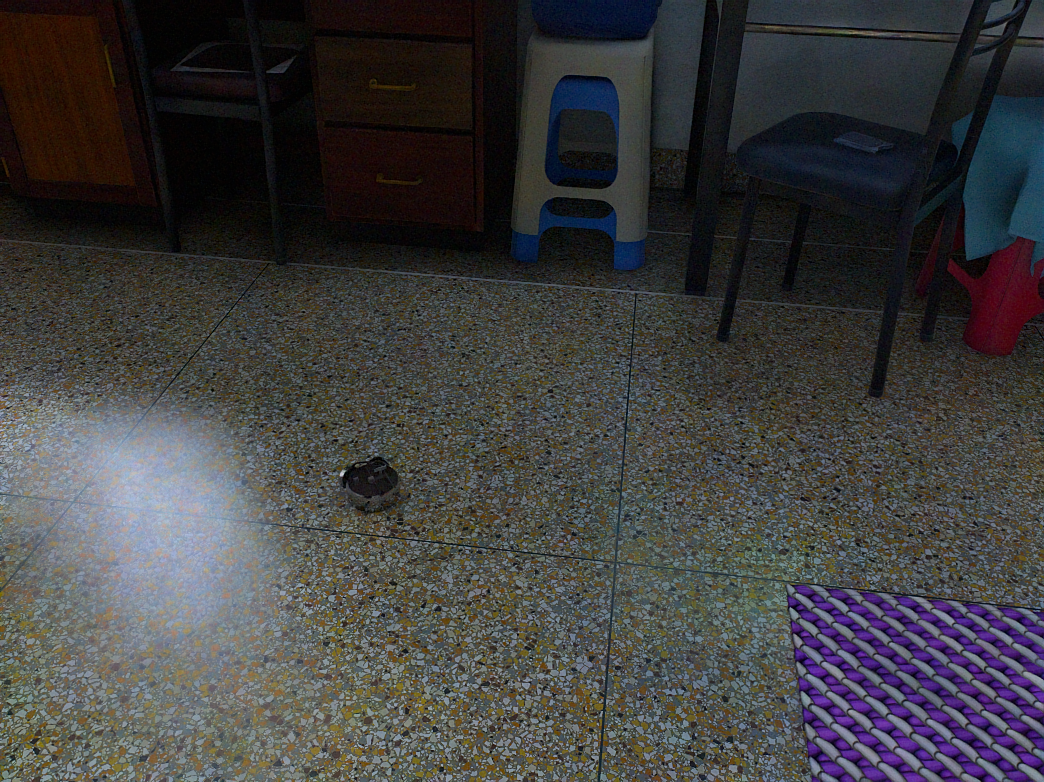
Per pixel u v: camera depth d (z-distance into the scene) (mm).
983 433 1738
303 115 2759
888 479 1619
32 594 1359
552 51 2032
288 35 2632
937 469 1645
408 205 2239
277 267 2243
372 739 1169
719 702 1226
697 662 1280
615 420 1748
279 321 2029
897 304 1724
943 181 1772
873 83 2491
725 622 1341
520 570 1419
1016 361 1954
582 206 2590
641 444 1688
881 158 1727
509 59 2424
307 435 1690
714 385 1854
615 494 1571
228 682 1237
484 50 2046
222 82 2087
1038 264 1869
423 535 1479
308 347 1942
